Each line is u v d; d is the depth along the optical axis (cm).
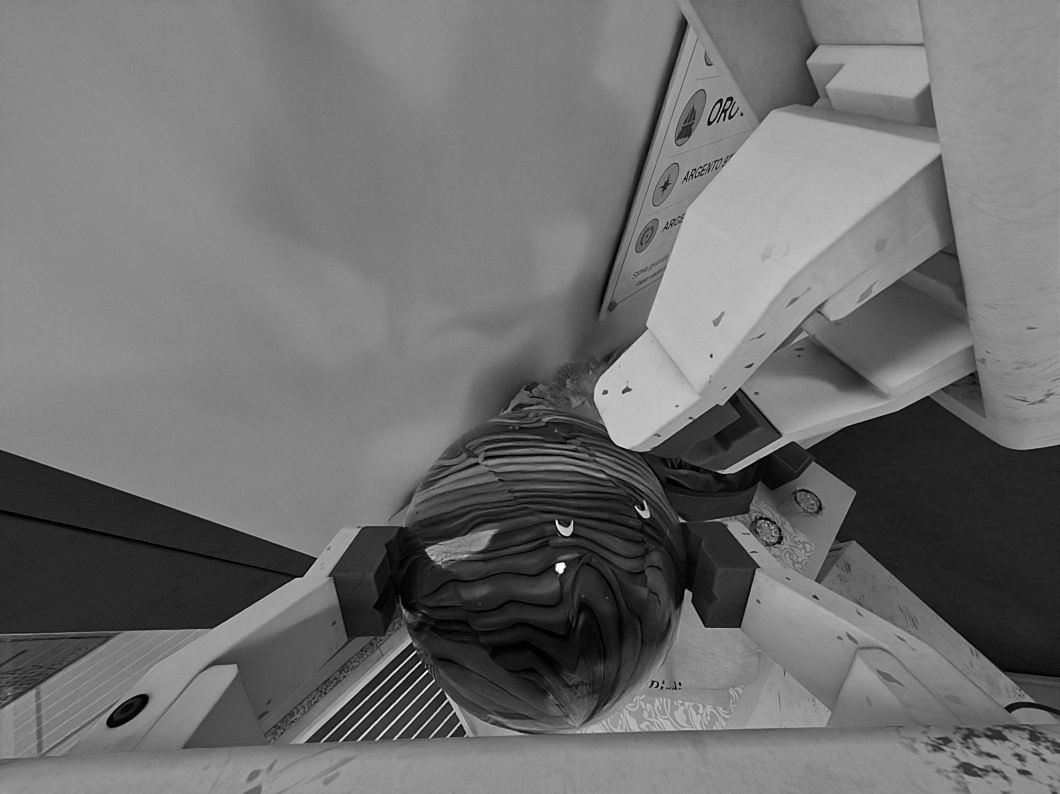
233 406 20.8
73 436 16.4
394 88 16.1
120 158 12.1
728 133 37.7
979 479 84.0
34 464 17.9
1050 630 89.5
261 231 16.1
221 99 12.8
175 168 13.1
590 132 26.0
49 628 24.9
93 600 25.9
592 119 25.3
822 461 111.7
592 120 25.4
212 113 12.9
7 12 9.4
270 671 5.9
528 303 35.3
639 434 5.6
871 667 5.0
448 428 41.0
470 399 40.0
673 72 26.2
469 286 27.8
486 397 42.4
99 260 13.3
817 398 6.7
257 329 18.9
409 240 21.6
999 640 99.9
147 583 28.3
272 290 18.1
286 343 20.5
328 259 19.0
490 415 46.7
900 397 6.2
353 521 39.9
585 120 24.9
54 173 11.4
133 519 23.5
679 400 5.2
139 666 89.2
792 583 6.5
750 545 7.5
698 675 33.6
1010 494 81.2
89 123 11.3
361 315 22.7
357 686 89.6
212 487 23.6
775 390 7.2
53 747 80.0
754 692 34.2
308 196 16.5
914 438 89.5
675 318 5.2
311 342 21.5
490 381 40.5
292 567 41.4
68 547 22.1
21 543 20.1
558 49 20.2
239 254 16.1
